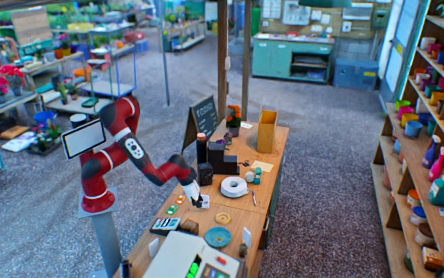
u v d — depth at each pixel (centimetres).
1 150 430.5
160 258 134.3
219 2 258.8
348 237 291.4
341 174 379.0
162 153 422.9
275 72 673.0
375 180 351.4
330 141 450.2
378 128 485.2
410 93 332.1
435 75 294.3
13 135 457.4
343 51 667.2
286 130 285.0
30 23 651.8
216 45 981.4
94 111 488.7
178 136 464.1
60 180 370.5
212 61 820.3
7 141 451.9
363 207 327.2
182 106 562.4
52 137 443.5
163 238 173.1
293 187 357.4
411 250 216.0
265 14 672.4
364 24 622.6
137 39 893.0
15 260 269.7
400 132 285.0
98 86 597.5
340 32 643.1
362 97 598.2
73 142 170.2
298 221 310.4
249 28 358.7
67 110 502.5
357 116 523.2
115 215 318.5
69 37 844.5
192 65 788.0
